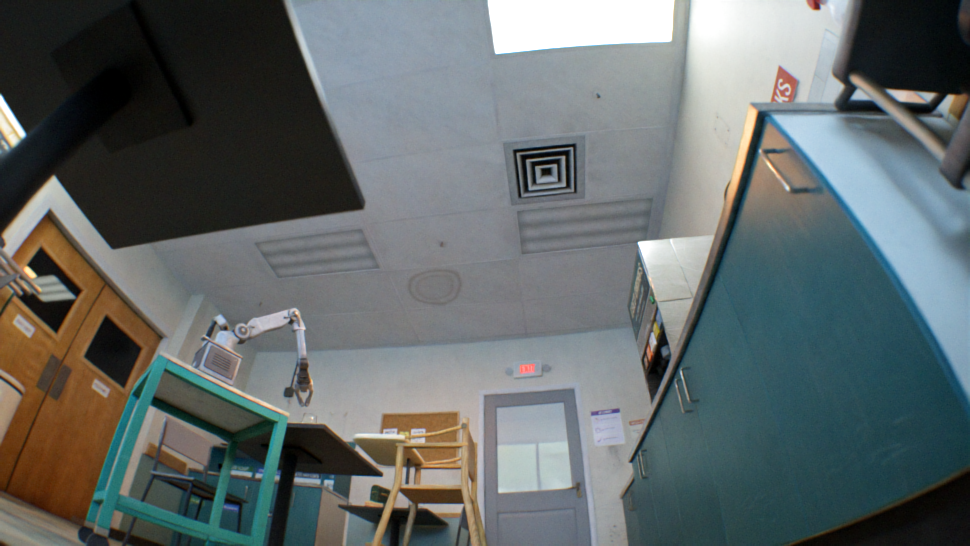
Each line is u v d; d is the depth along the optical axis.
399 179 3.223
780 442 0.798
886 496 0.443
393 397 4.501
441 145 3.014
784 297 0.794
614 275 4.053
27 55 0.486
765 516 0.829
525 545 3.295
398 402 4.453
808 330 0.705
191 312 4.093
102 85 0.505
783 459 0.778
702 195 2.595
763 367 0.893
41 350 2.336
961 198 0.546
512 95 2.740
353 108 2.775
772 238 0.829
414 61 2.552
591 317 4.548
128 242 0.849
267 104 0.630
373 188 3.279
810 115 0.777
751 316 0.952
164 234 0.834
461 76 2.636
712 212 2.468
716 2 1.906
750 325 0.959
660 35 2.404
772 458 0.828
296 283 4.107
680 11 2.276
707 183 2.490
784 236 0.778
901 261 0.487
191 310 4.115
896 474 0.431
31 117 0.577
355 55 2.501
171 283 3.970
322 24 2.334
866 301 0.533
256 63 0.577
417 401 4.437
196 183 0.737
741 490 0.978
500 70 2.609
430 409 4.355
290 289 4.177
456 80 2.656
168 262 3.872
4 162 0.346
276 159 0.709
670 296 2.055
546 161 3.273
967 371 0.349
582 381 4.348
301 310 4.438
